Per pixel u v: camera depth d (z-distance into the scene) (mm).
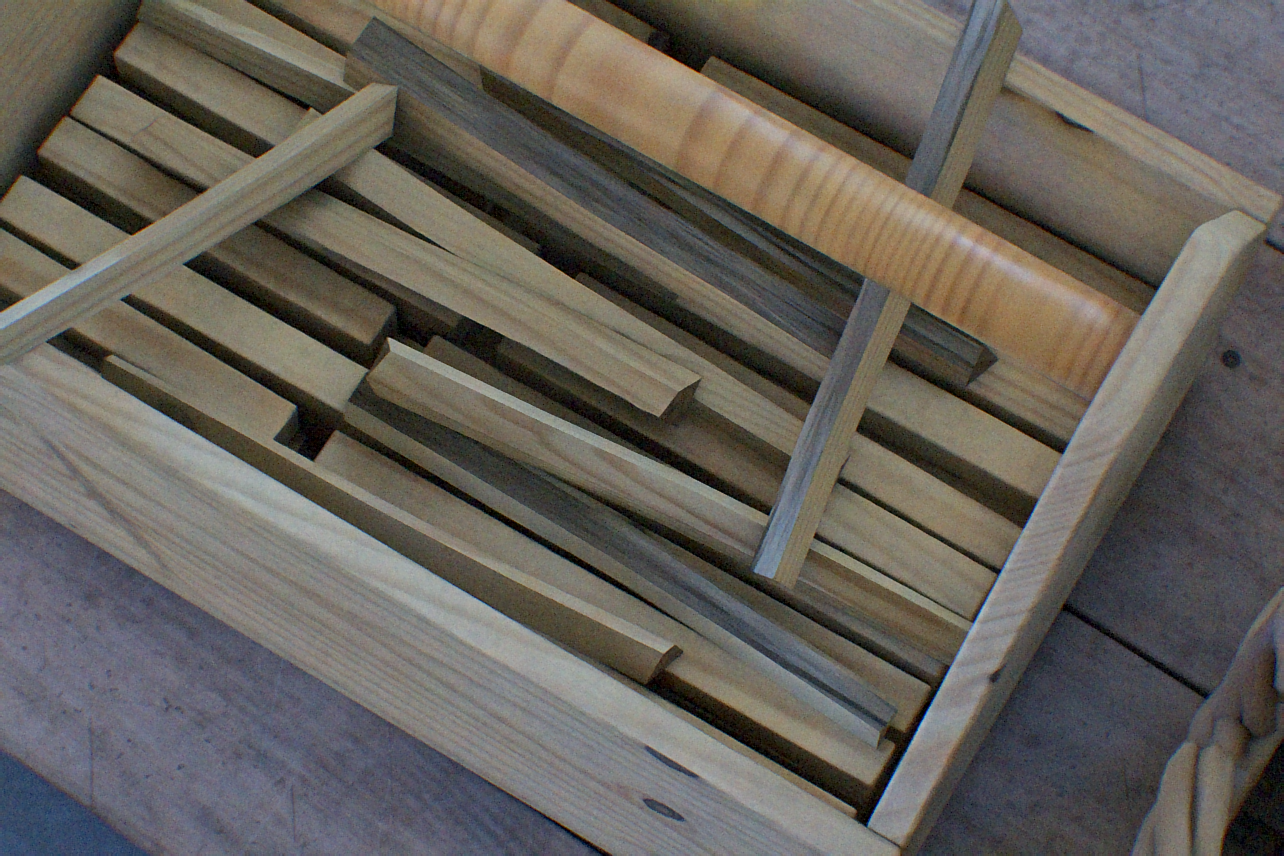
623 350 931
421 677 907
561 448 911
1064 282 775
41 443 924
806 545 902
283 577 899
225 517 880
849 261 786
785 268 956
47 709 974
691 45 1005
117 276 890
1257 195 907
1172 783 635
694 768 838
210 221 910
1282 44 1076
